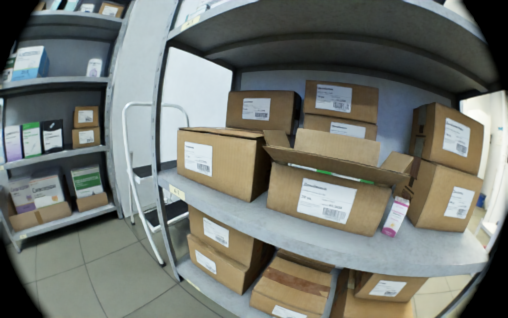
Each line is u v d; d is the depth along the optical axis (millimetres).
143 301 366
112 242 613
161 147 1103
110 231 688
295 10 227
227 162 342
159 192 459
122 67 675
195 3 767
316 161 217
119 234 698
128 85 755
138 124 896
